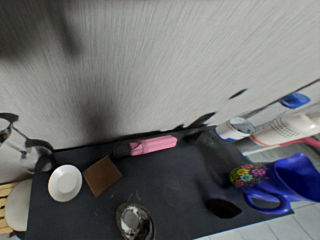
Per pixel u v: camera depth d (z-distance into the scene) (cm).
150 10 12.7
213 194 32.4
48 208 31.2
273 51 20.7
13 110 21.8
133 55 16.7
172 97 27.2
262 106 41.7
